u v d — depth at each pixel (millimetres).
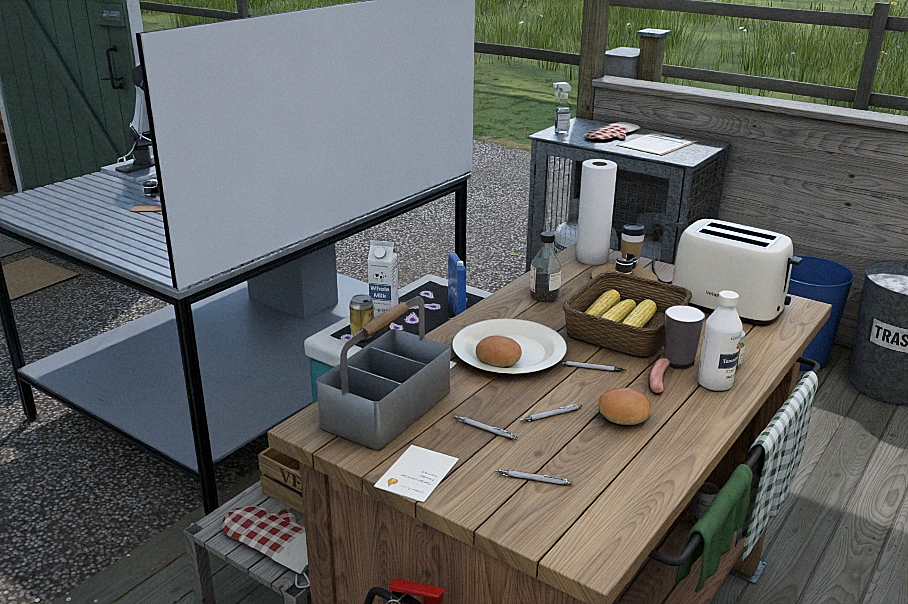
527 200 5586
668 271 2425
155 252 2567
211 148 2296
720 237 2136
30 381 3156
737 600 2484
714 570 1642
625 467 1620
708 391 1854
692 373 1921
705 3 7399
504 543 1423
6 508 2822
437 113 3047
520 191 5747
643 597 2188
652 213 3986
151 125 2152
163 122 2156
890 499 2891
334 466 1616
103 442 3156
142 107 3037
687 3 7489
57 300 4215
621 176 4192
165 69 2121
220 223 2388
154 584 2520
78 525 2750
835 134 3554
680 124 3926
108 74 4081
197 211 2314
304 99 2519
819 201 3685
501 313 2182
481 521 1472
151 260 2513
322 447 1662
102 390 3042
